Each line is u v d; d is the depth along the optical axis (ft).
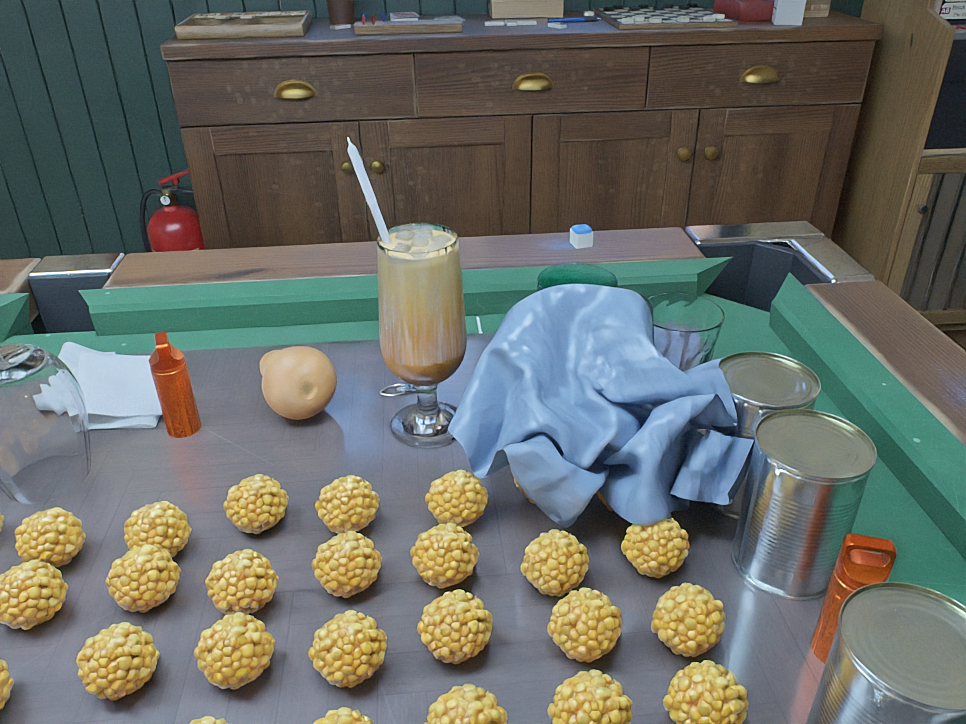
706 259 3.131
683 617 1.624
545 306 2.033
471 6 7.140
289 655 1.692
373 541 1.983
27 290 3.081
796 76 6.628
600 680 1.474
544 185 6.906
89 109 7.275
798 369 1.993
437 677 1.642
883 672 1.232
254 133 6.439
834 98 6.757
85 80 7.144
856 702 1.269
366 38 6.099
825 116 6.832
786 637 1.718
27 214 7.713
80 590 1.854
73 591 1.852
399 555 1.941
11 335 2.921
